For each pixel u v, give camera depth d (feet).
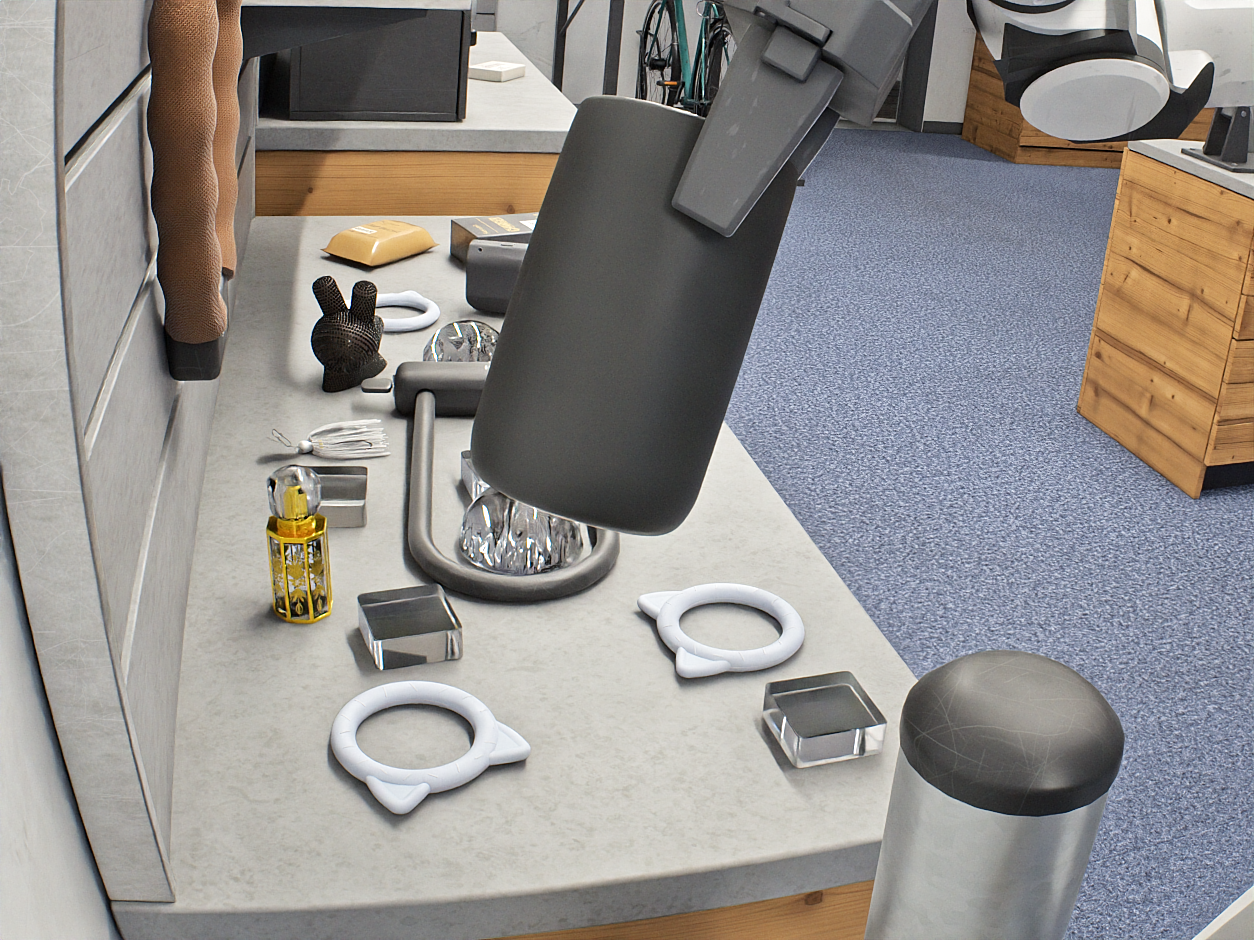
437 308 3.737
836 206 17.131
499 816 1.759
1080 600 7.774
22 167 1.093
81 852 1.327
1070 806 1.002
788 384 10.717
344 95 4.779
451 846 1.675
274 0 2.819
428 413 2.925
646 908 1.708
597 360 1.228
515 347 1.262
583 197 1.262
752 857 1.760
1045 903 1.046
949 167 20.758
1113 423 10.378
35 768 1.186
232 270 2.242
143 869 1.385
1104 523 8.861
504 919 1.618
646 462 1.246
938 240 16.029
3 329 1.131
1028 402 10.980
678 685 2.160
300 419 2.950
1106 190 20.608
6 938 0.898
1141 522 8.937
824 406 10.349
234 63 2.241
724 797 1.885
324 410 3.020
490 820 1.746
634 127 1.260
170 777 1.639
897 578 7.801
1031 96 2.063
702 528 2.727
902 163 20.589
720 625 2.366
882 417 10.273
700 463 1.312
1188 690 6.883
